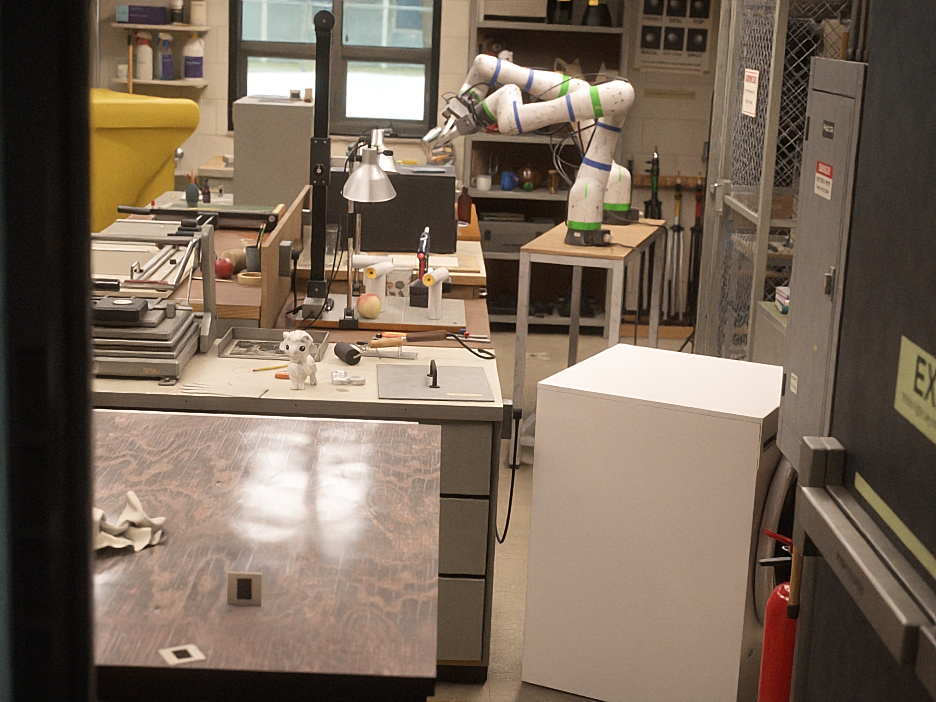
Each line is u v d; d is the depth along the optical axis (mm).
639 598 4047
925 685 1957
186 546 2576
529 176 8774
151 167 7431
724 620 3952
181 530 2651
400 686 2123
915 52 2279
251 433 3259
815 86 2918
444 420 4013
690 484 3928
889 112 2396
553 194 8638
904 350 2273
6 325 1353
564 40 8791
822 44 6941
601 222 6166
